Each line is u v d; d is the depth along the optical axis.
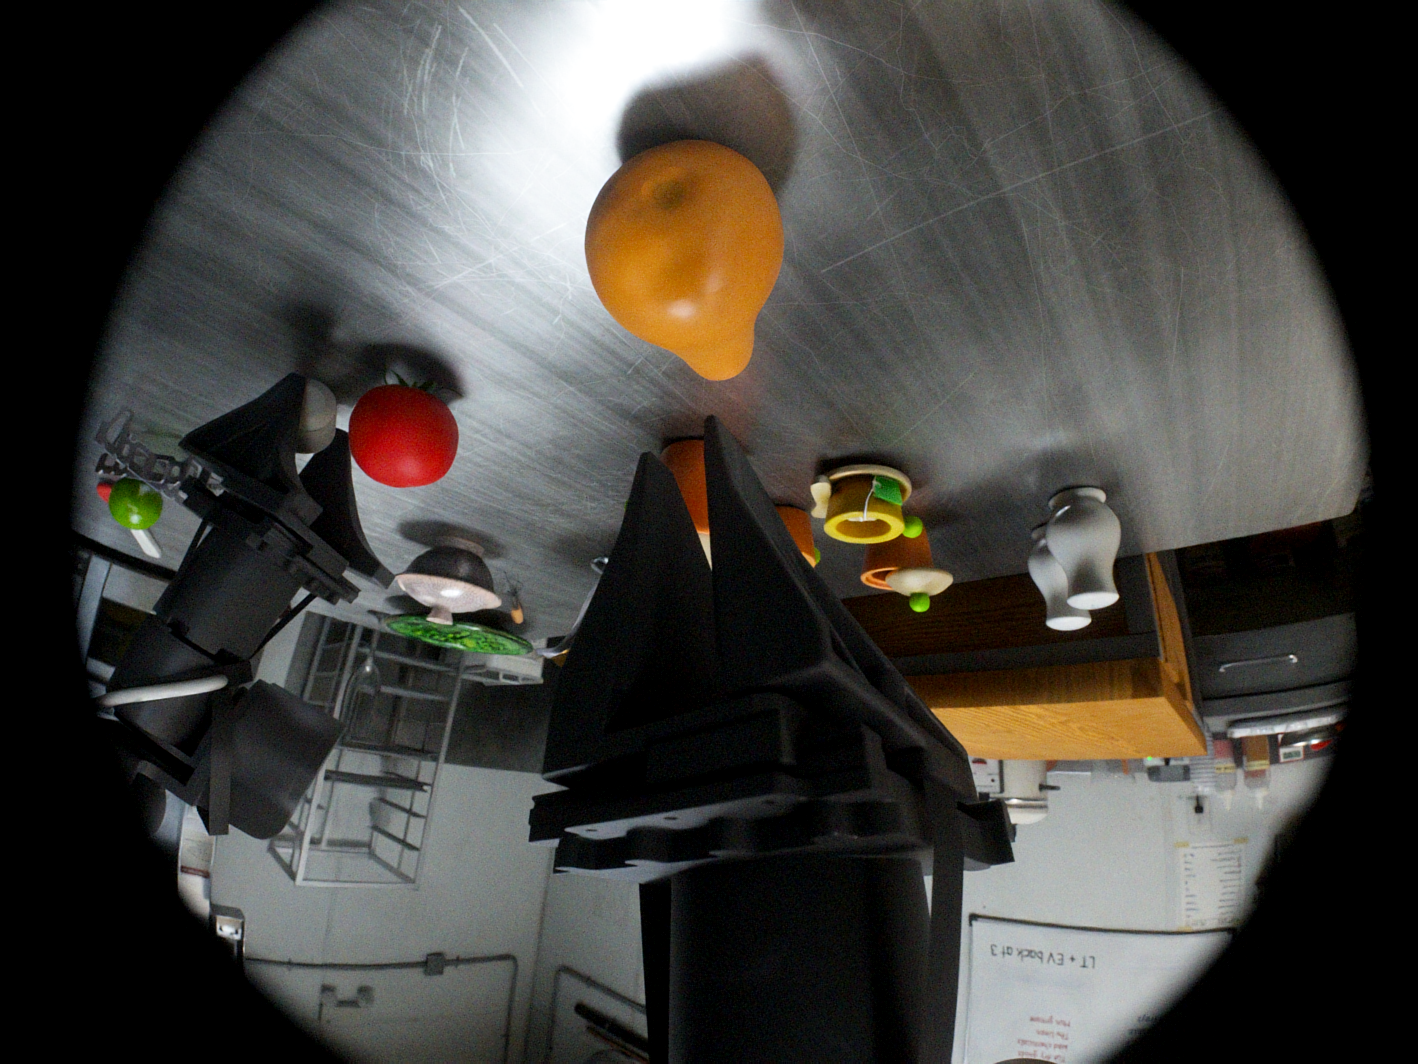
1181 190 0.179
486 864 3.229
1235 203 0.177
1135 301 0.230
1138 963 1.537
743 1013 0.090
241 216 0.222
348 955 2.542
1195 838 1.588
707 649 0.152
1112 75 0.149
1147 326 0.241
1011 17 0.140
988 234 0.211
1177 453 0.329
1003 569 0.533
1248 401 0.275
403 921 2.799
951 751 0.158
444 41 0.159
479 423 0.375
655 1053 0.113
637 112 0.181
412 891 2.878
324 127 0.185
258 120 0.179
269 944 2.271
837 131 0.182
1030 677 0.505
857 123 0.178
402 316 0.282
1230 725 1.296
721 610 0.112
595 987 2.900
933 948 0.087
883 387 0.305
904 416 0.327
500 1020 3.031
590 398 0.338
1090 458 0.346
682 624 0.146
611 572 0.140
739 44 0.159
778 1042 0.086
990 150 0.180
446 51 0.162
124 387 0.355
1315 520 0.382
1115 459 0.344
